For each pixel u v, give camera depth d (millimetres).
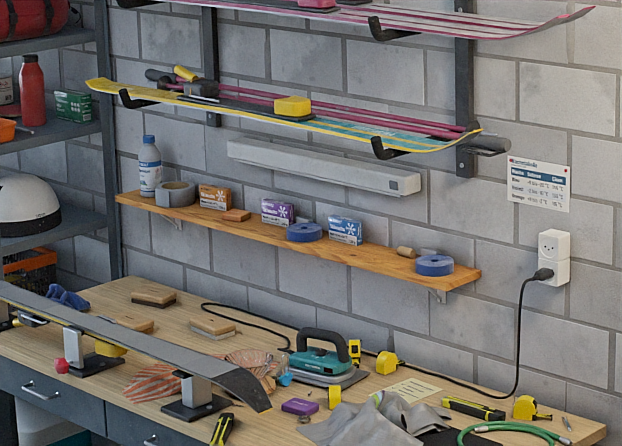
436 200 3549
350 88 3686
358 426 3168
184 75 3765
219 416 3353
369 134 3349
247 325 3976
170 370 3606
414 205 3602
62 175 4630
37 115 4355
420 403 3287
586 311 3288
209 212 4035
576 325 3314
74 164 4574
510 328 3453
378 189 3596
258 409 3272
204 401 3437
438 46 3462
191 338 3894
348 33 3658
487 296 3488
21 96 4354
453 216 3519
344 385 3524
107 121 4381
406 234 3638
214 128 4077
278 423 3354
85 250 4614
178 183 4170
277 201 3899
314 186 3838
